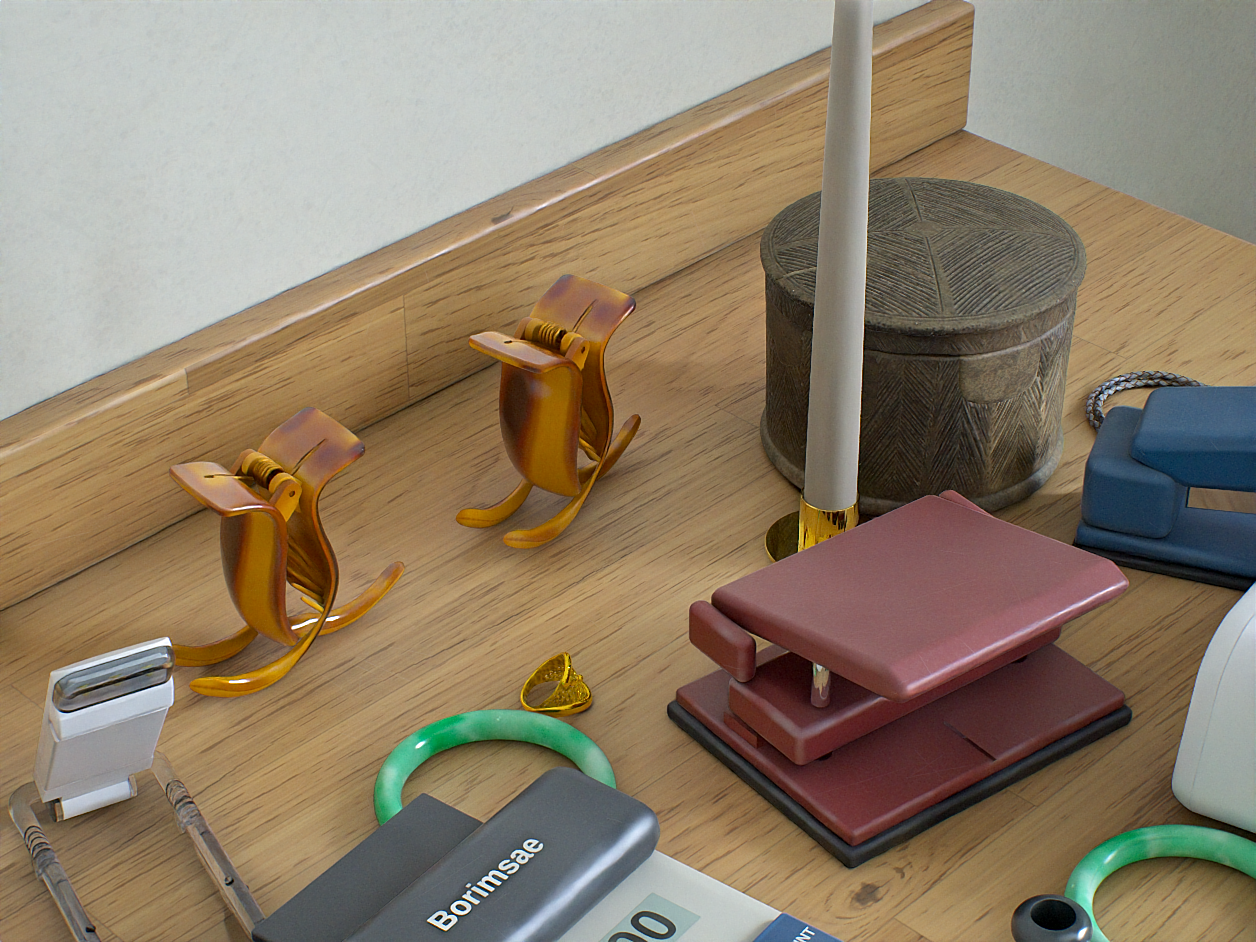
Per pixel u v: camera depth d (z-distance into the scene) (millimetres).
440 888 691
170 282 896
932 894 758
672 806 791
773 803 789
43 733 737
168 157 874
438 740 806
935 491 907
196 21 860
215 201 897
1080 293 1050
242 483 810
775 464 938
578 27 994
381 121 939
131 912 753
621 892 710
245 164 900
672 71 1044
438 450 956
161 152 871
